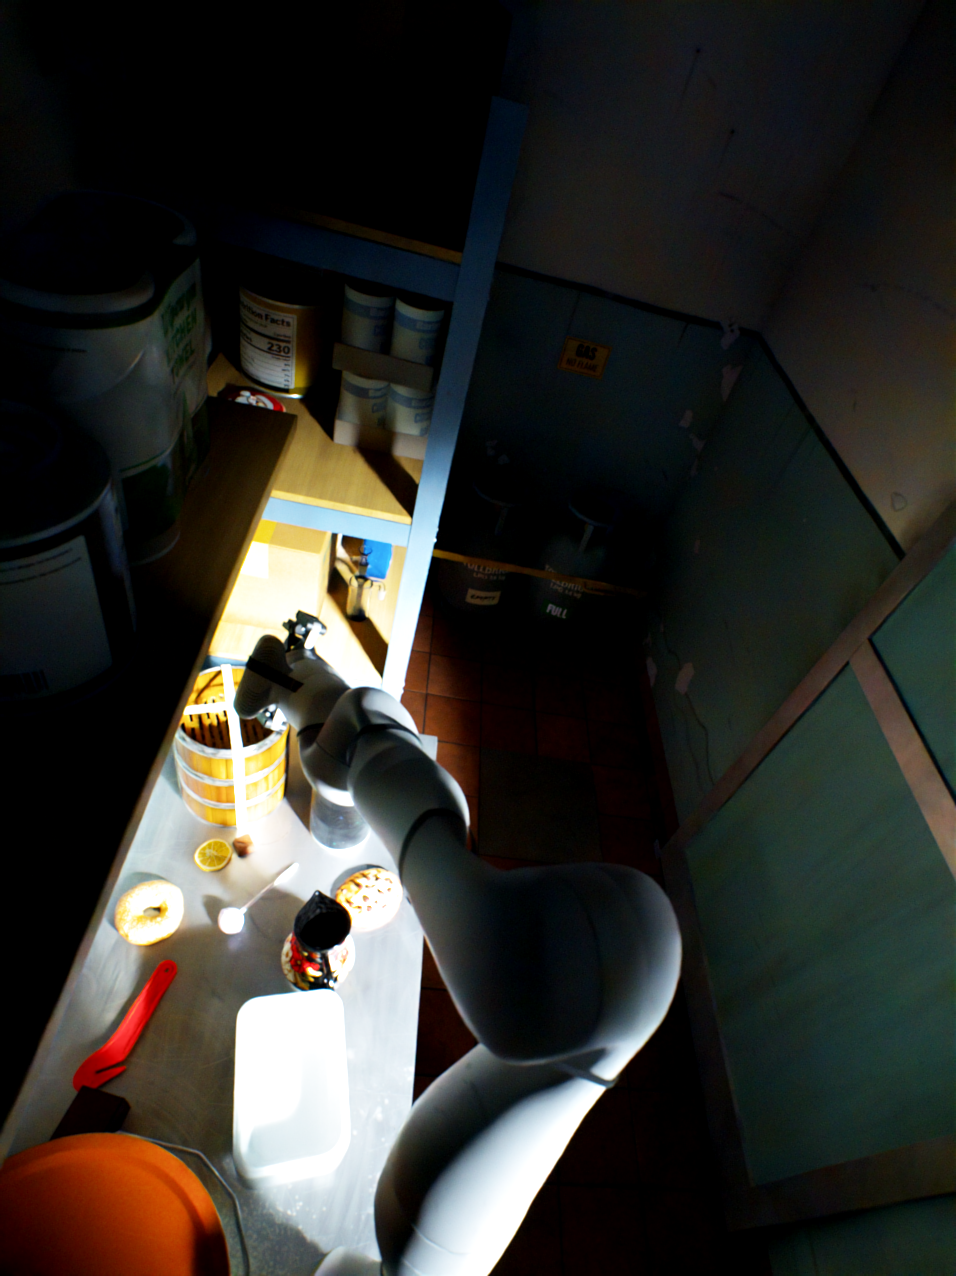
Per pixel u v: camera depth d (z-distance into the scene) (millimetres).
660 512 2796
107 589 473
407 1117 439
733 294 2204
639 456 2616
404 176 821
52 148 662
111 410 501
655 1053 1864
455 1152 399
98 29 639
